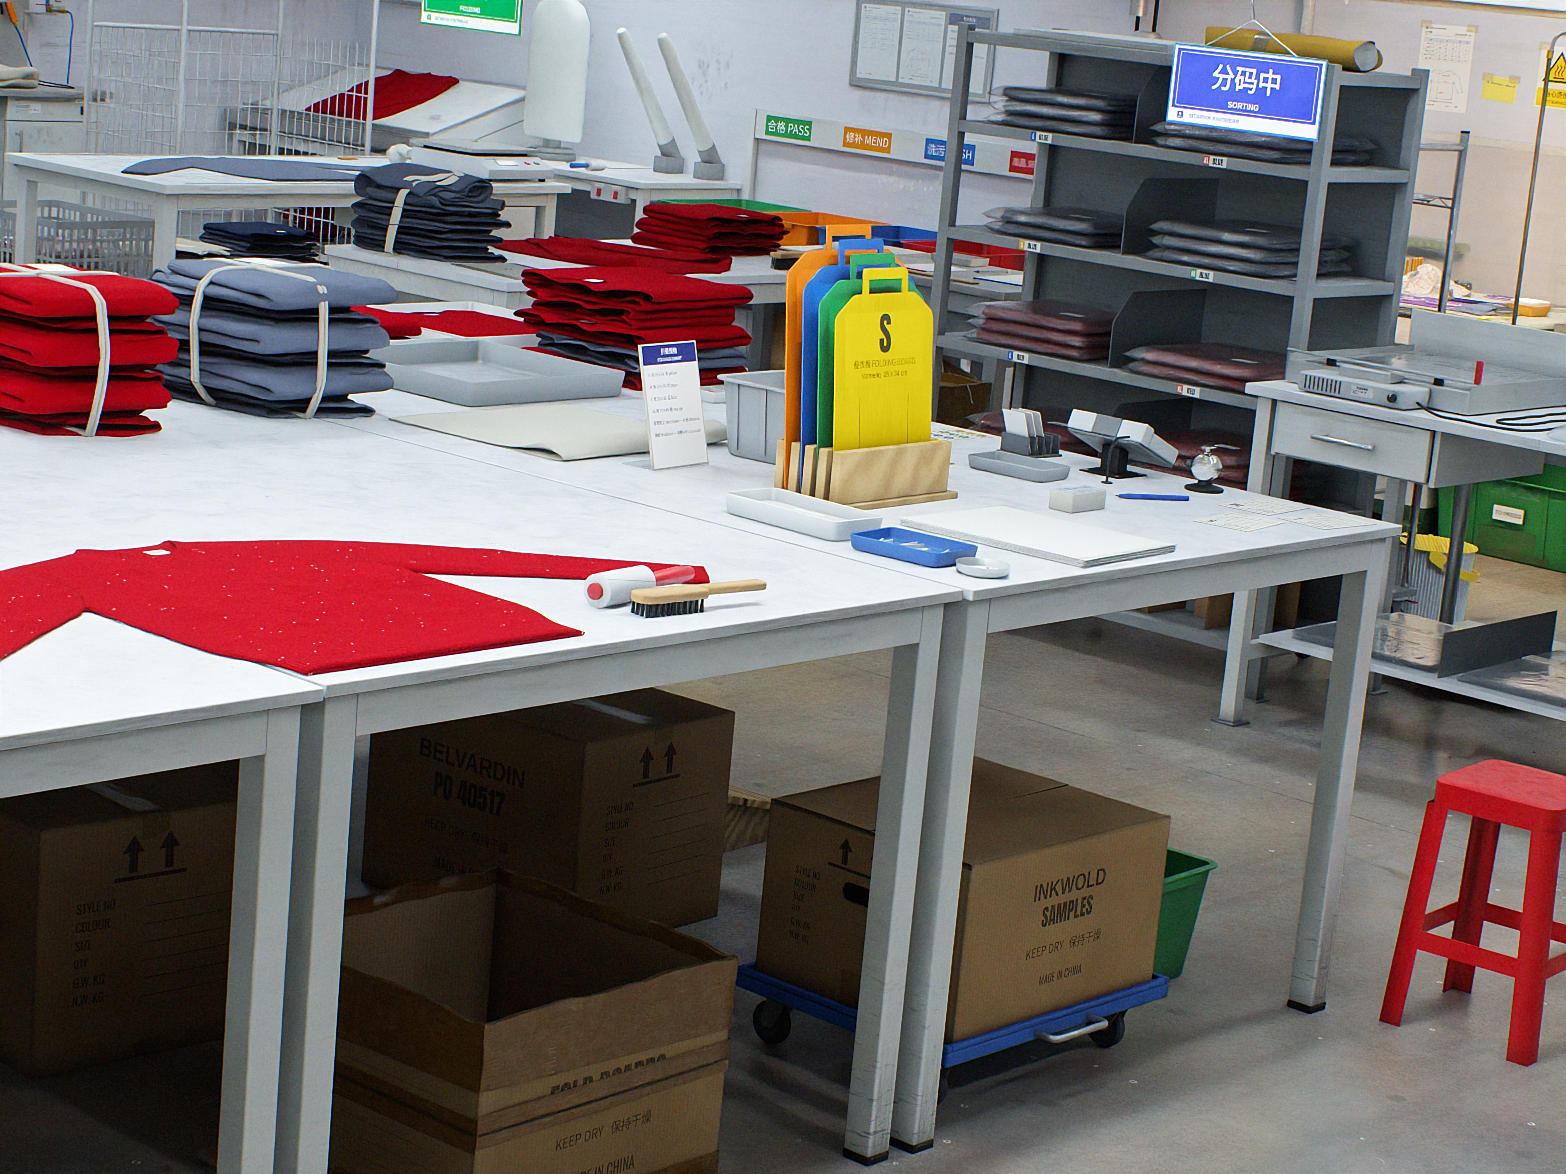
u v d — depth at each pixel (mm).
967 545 4854
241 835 3754
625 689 4161
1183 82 5195
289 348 5496
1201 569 5105
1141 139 8196
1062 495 5340
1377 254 8186
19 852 4787
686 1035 4488
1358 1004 5743
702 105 13483
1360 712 5577
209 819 4950
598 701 5815
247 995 3776
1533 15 10410
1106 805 5320
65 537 4426
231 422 5481
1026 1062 5288
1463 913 5831
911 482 5286
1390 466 7385
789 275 5160
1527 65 10845
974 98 12468
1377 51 7980
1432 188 11138
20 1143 4579
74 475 4880
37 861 4753
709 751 5795
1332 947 5674
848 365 5158
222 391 5630
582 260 8839
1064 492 5337
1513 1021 5503
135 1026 4933
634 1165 4464
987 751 7305
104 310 5159
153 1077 4875
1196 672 8316
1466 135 8667
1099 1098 5153
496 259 8736
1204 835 6766
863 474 5181
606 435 5505
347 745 3815
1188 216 8423
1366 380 7468
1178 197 8371
